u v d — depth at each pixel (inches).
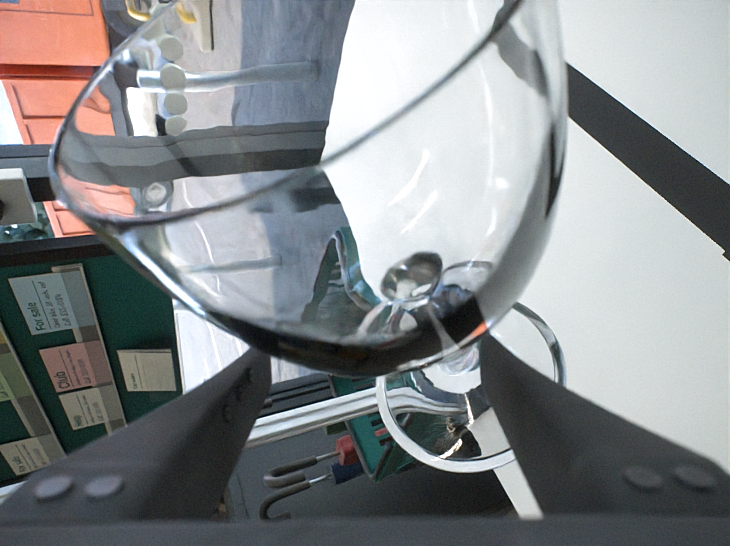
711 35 11.79
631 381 15.23
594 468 2.73
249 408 4.46
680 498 2.45
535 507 20.29
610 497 2.50
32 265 32.57
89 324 37.69
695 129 12.43
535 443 3.49
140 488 2.63
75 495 2.57
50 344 37.87
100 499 2.52
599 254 15.60
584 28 14.87
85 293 35.53
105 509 2.45
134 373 43.13
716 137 12.02
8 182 29.89
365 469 43.49
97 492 2.54
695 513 2.36
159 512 2.64
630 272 14.70
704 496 2.46
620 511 2.40
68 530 1.97
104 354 40.39
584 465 2.79
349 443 49.32
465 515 58.04
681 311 13.47
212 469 3.46
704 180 12.41
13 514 2.43
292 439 60.39
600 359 16.18
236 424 4.05
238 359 4.67
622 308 15.13
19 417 42.14
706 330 12.93
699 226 12.69
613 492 2.52
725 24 11.49
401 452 40.21
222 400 3.79
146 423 3.35
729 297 12.30
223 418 3.73
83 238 33.13
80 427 45.94
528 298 18.81
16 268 32.26
